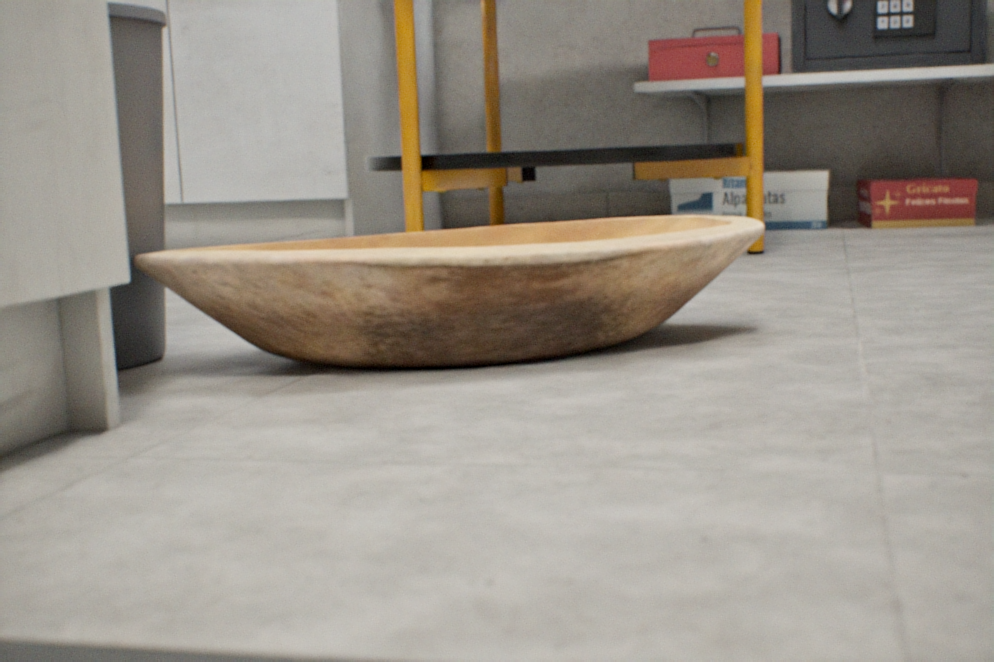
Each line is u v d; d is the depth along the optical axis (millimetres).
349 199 2478
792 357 1085
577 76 2902
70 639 503
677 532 611
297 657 470
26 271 773
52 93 800
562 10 2888
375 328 1059
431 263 1037
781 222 2581
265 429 878
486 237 1303
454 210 3008
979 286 1528
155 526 655
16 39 764
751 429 821
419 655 473
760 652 464
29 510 694
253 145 2488
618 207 2916
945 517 618
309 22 2425
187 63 2495
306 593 545
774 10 2782
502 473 734
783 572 549
